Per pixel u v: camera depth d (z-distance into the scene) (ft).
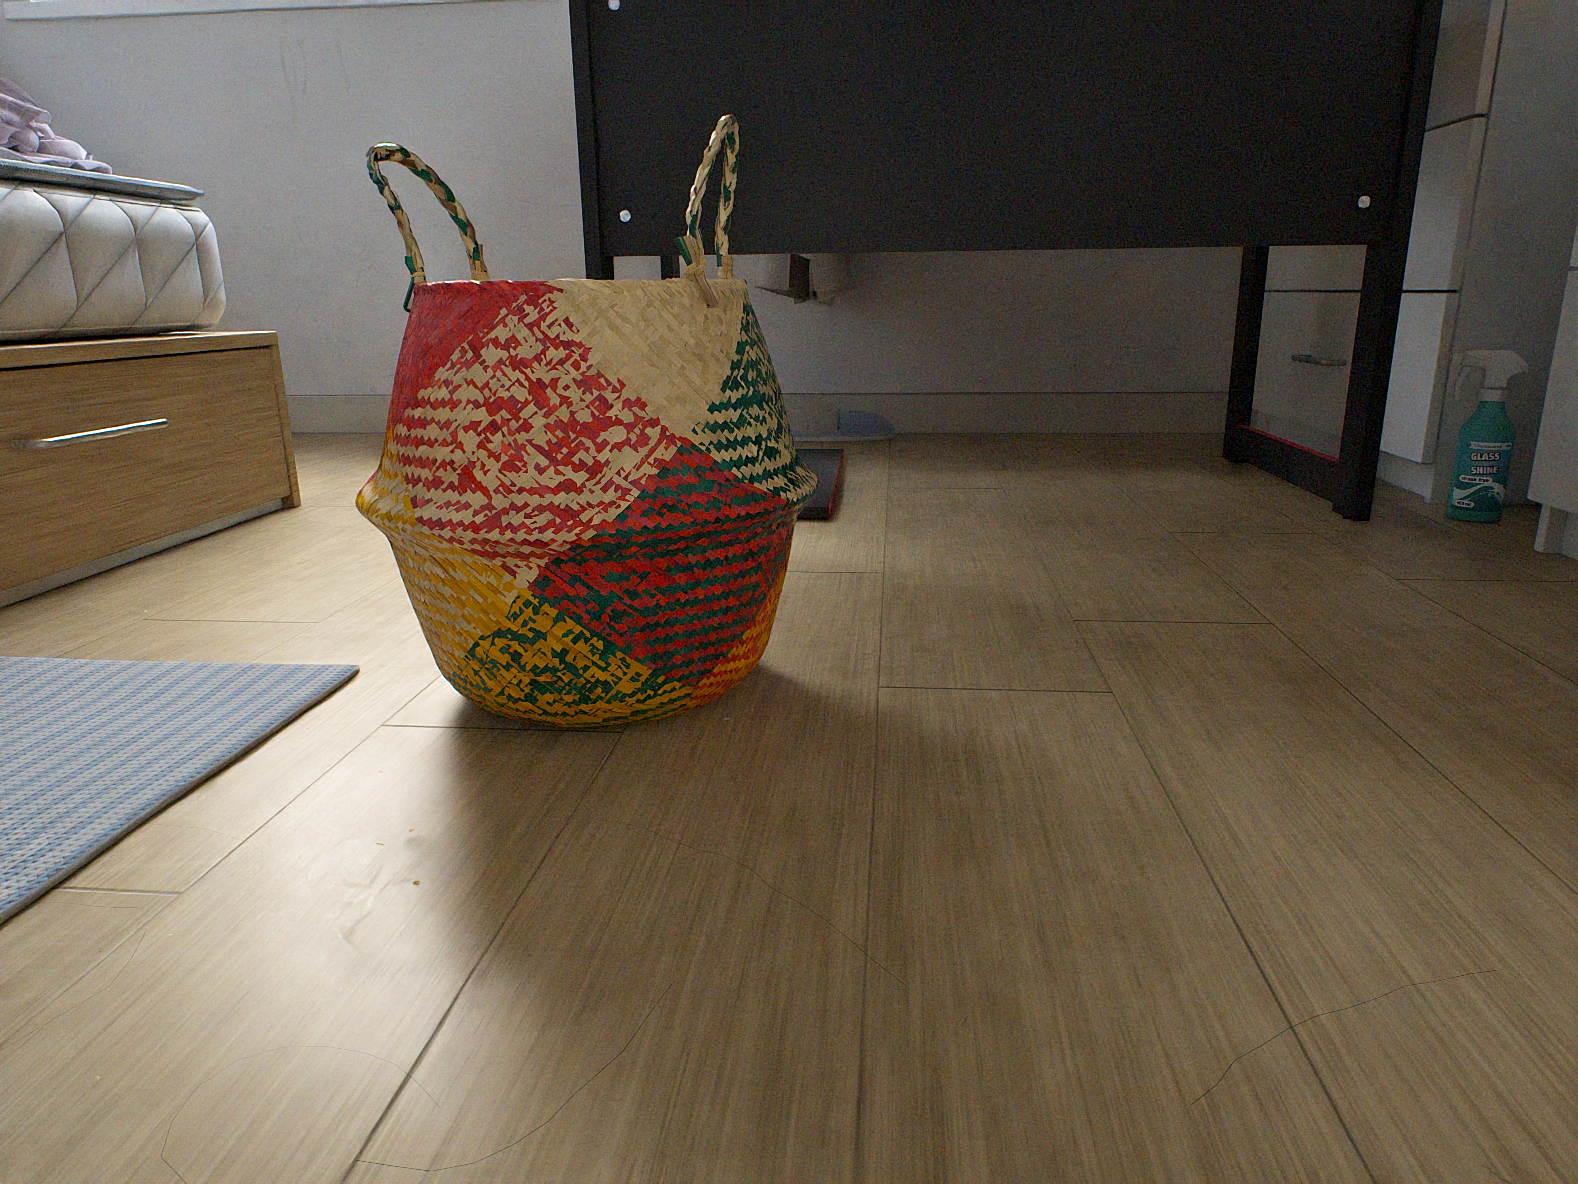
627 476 2.258
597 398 2.236
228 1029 1.545
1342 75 4.286
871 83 4.442
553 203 7.735
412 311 2.442
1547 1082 1.410
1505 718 2.592
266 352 5.132
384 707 2.752
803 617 3.469
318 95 7.686
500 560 2.271
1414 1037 1.497
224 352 4.813
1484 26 4.588
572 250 7.815
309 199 7.899
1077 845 2.026
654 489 2.278
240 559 4.339
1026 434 7.789
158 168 7.945
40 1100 1.412
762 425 2.496
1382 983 1.614
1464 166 4.734
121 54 7.742
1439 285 4.937
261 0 7.470
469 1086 1.427
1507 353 4.565
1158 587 3.764
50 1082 1.444
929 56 4.395
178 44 7.683
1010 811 2.161
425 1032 1.533
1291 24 4.251
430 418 2.308
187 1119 1.376
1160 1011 1.558
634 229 4.686
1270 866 1.944
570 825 2.127
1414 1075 1.425
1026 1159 1.296
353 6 7.456
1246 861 1.962
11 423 3.657
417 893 1.891
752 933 1.760
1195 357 7.596
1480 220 4.769
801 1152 1.311
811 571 4.040
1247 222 4.467
